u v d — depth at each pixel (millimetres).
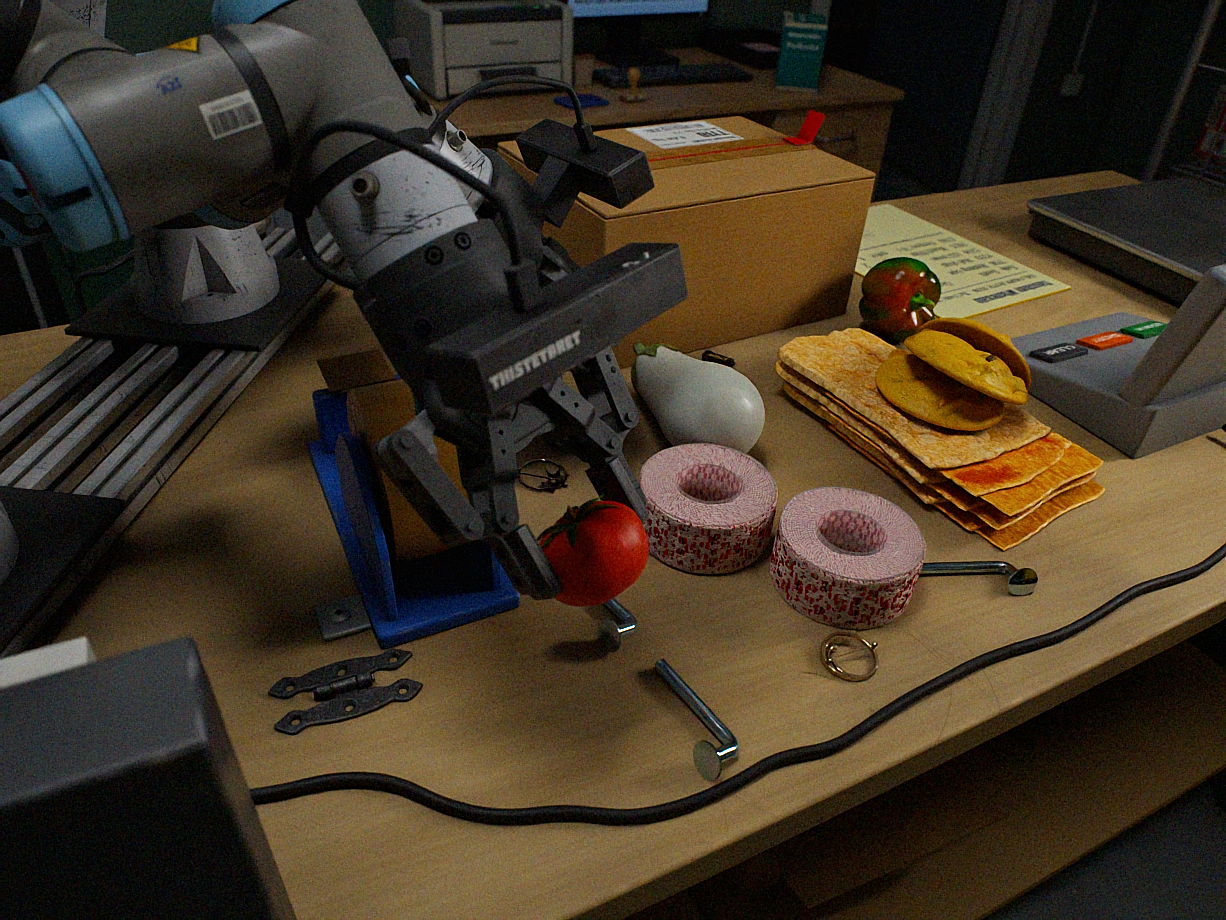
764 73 2467
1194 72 1384
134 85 328
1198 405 709
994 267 1023
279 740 458
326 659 504
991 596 570
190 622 522
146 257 735
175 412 652
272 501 619
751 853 442
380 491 494
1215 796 1427
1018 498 609
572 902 395
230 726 463
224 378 701
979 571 585
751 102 2179
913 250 1054
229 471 645
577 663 510
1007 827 1133
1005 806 1159
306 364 777
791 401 760
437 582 543
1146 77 3608
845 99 2301
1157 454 717
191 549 575
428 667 503
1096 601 570
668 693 495
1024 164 3744
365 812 427
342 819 423
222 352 730
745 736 473
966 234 1116
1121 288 998
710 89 2272
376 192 370
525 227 542
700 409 621
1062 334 848
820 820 459
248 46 349
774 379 789
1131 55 3642
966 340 709
